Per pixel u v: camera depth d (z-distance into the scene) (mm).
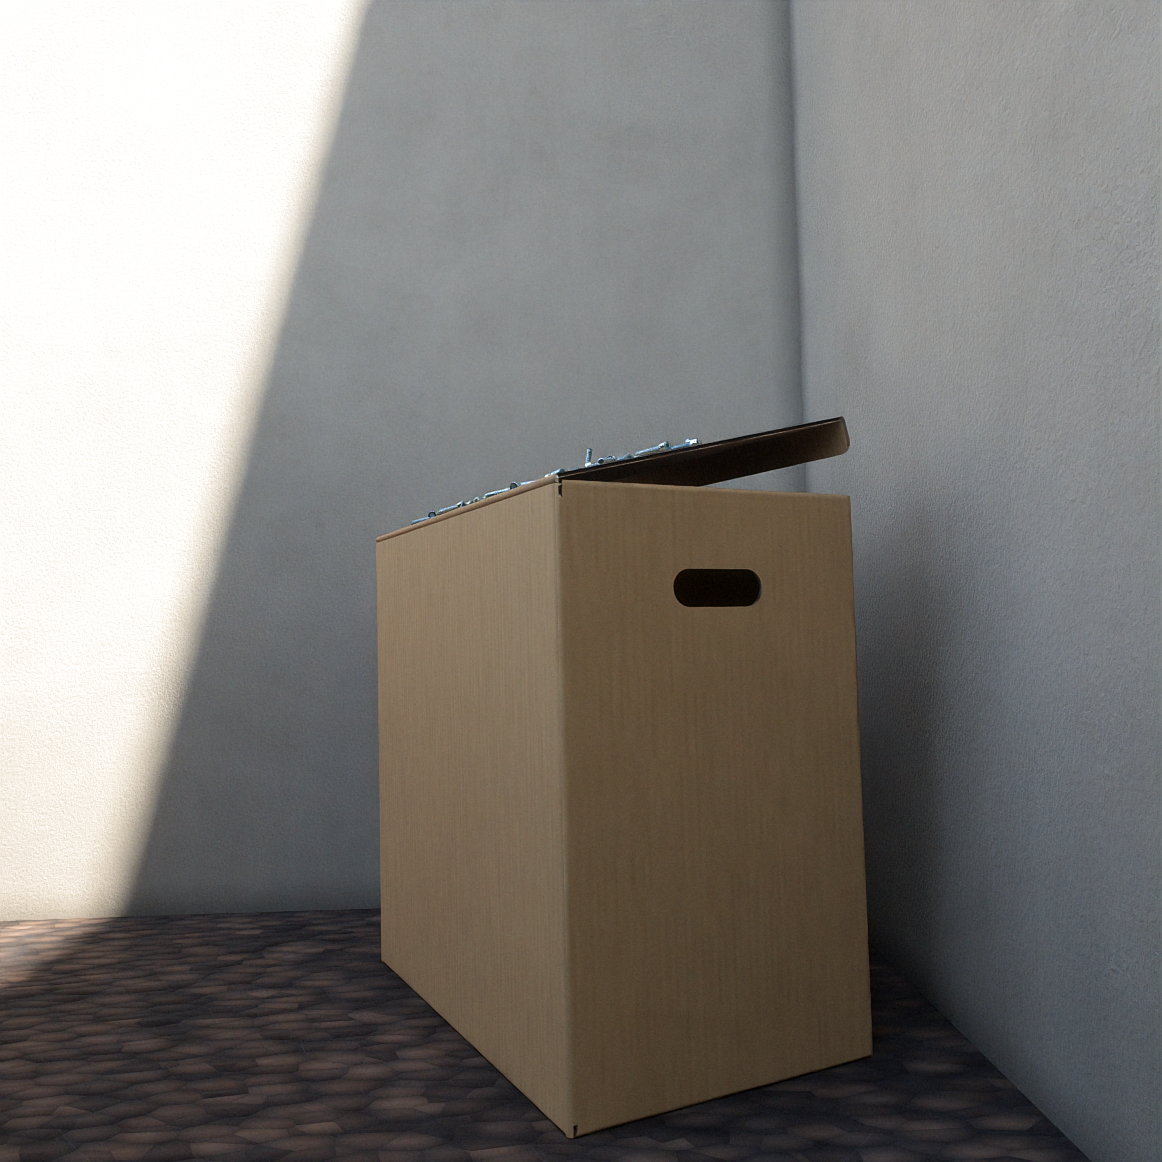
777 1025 861
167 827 1458
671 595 839
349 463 1492
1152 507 629
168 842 1457
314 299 1505
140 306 1499
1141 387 638
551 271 1514
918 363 1026
